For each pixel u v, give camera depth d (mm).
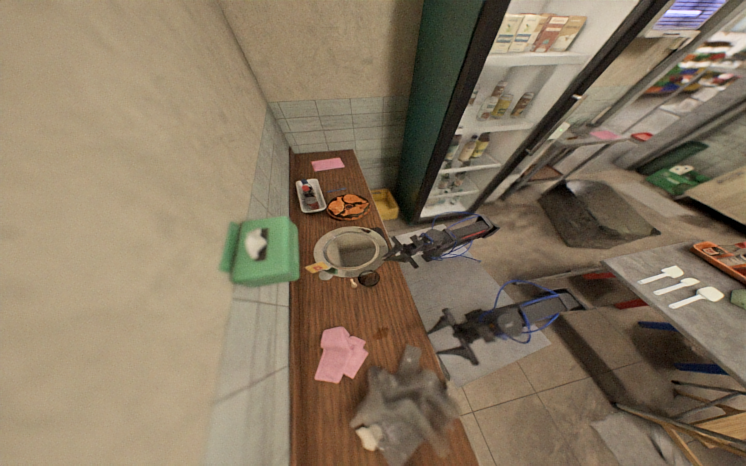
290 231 479
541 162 1593
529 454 938
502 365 662
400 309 676
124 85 277
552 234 1809
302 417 497
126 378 198
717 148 2052
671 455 945
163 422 219
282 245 433
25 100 180
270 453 373
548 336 1266
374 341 613
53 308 165
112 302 203
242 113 664
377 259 791
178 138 351
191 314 287
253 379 380
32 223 165
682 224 1923
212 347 308
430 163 1085
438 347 692
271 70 917
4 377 136
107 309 198
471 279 860
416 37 909
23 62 185
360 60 948
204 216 364
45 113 191
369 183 1809
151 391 216
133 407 198
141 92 301
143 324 225
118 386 191
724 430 828
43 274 164
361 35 866
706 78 4889
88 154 216
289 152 1205
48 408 150
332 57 917
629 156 2437
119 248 221
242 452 312
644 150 2308
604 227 1442
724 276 825
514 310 532
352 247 832
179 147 348
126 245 229
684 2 912
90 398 172
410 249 643
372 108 1174
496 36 586
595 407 1051
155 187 283
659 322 1239
